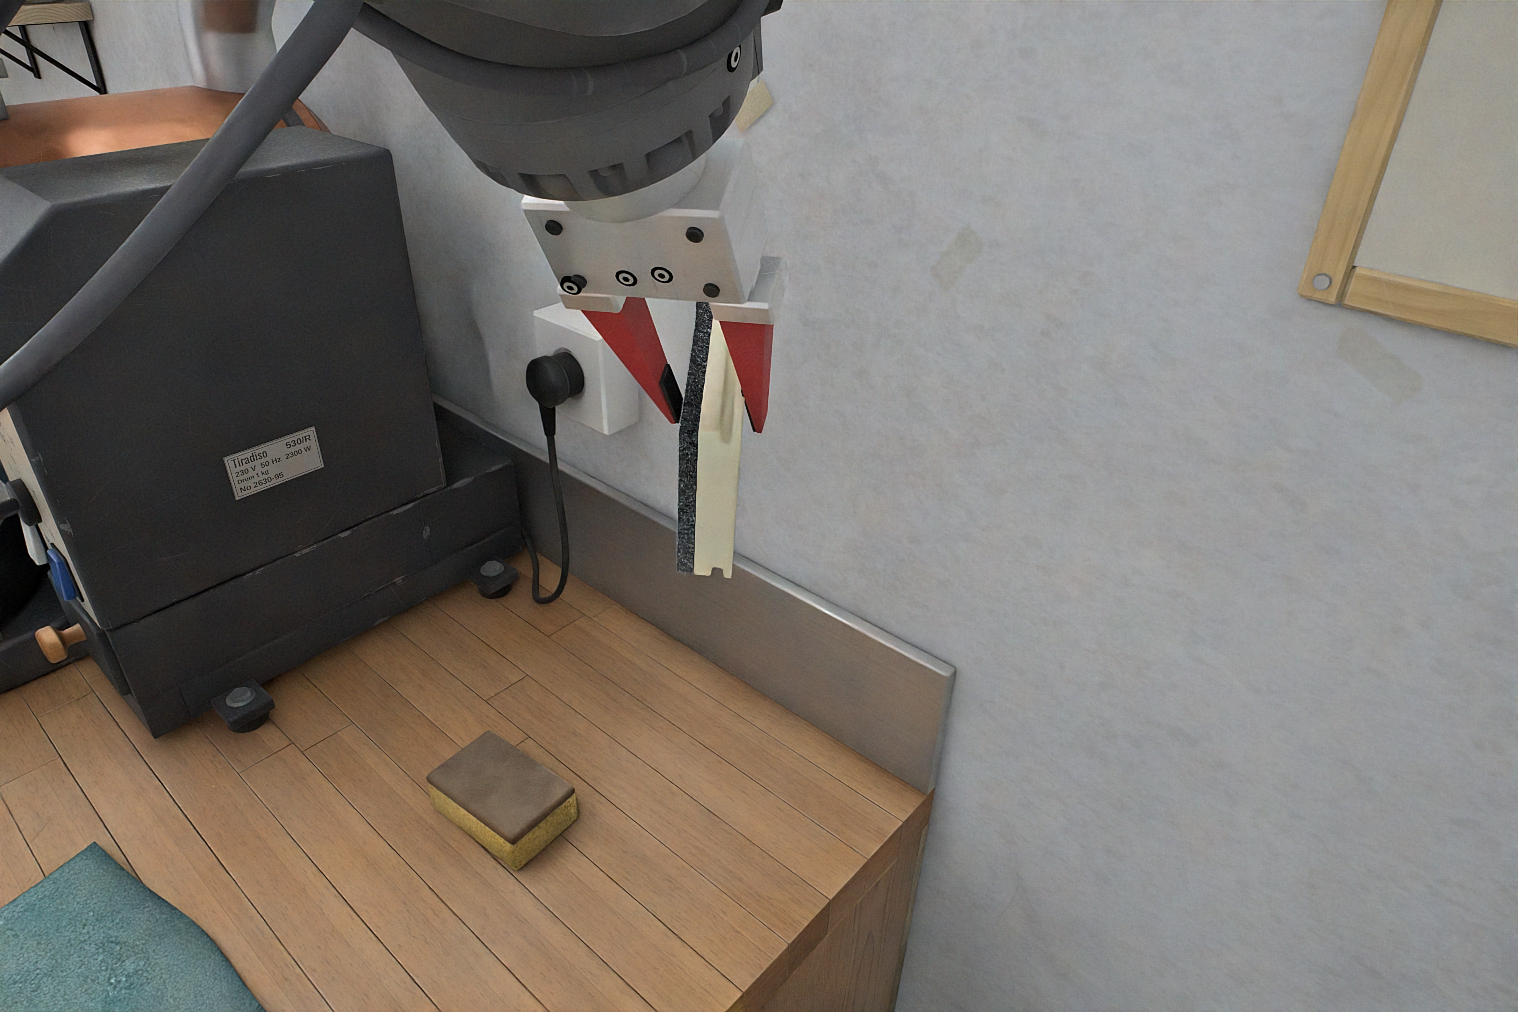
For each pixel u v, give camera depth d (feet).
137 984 1.830
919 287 1.823
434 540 2.802
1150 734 1.862
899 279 1.846
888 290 1.873
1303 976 1.835
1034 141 1.563
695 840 2.188
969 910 2.446
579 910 2.024
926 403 1.918
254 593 2.418
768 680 2.567
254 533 2.359
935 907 2.537
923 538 2.062
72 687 2.559
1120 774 1.949
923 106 1.671
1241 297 1.441
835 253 1.925
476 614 2.879
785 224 1.982
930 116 1.669
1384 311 1.286
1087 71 1.463
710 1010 1.842
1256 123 1.337
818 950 2.123
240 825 2.187
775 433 2.245
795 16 1.772
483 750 2.261
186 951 1.894
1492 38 1.106
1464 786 1.492
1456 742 1.475
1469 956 1.591
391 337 2.454
